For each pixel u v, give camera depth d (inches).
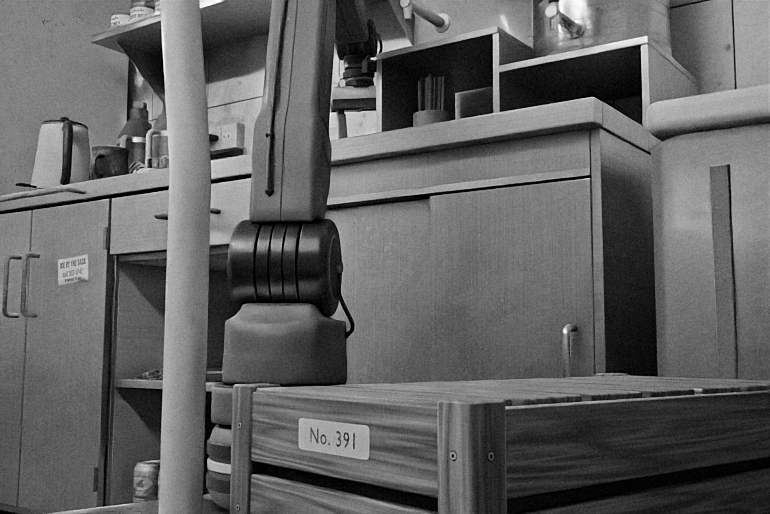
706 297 44.17
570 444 21.54
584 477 21.79
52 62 99.93
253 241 46.28
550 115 51.51
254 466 26.43
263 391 26.35
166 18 34.21
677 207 45.43
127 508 45.86
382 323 59.69
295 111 48.67
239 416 26.94
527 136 53.31
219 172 67.24
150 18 94.98
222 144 98.29
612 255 51.31
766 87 43.58
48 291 79.10
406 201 59.49
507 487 19.98
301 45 50.50
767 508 27.45
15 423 80.15
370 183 60.21
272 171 47.63
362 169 60.73
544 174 52.59
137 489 72.61
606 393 24.39
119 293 75.39
